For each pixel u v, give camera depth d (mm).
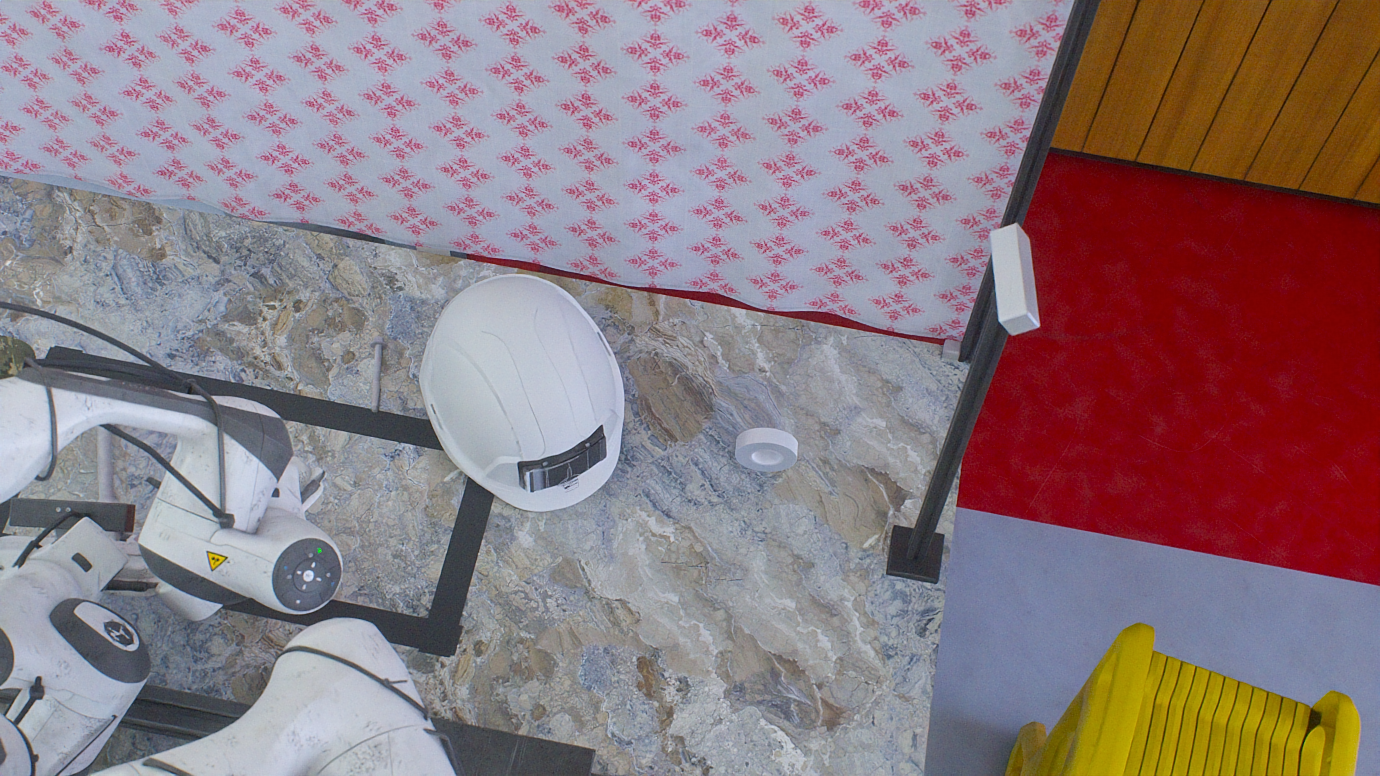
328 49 1749
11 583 1572
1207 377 2830
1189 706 1813
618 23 1621
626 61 1668
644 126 1754
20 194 2062
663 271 1996
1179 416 2790
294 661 1329
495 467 1817
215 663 1772
